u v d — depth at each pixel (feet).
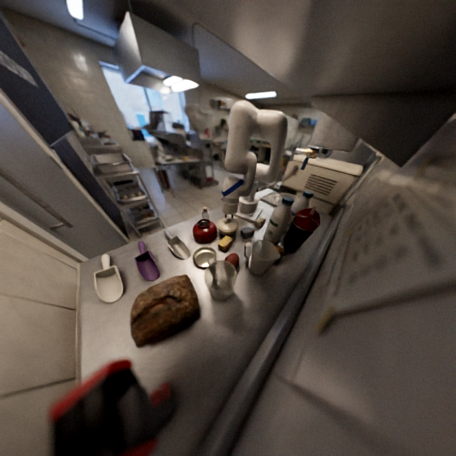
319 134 1.655
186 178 11.804
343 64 0.630
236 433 0.496
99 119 9.868
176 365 0.809
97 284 1.071
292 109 18.130
